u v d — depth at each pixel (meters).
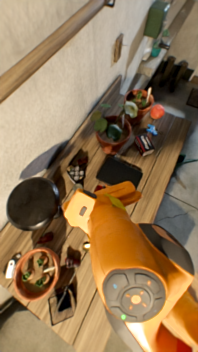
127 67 1.004
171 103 2.121
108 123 0.759
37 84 0.409
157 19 0.896
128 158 0.821
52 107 0.508
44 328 1.181
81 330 0.543
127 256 0.161
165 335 0.225
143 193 0.742
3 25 0.284
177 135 0.880
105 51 0.652
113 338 1.155
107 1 0.440
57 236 0.667
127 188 0.369
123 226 0.206
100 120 0.603
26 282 0.511
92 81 0.670
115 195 0.352
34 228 0.397
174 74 2.323
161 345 0.210
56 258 0.523
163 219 1.495
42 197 0.424
